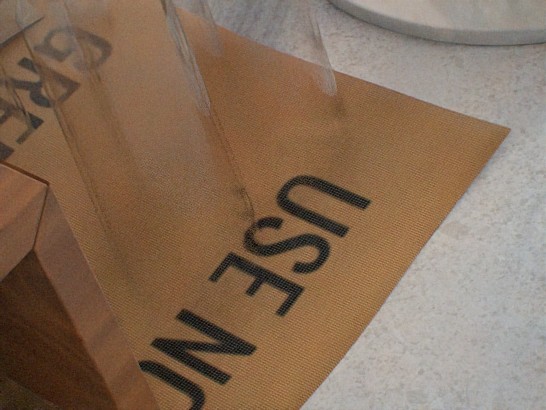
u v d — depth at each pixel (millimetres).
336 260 680
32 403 664
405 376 631
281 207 710
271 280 681
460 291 655
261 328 663
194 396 646
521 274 653
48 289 553
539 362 621
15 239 523
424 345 639
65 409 654
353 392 631
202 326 672
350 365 641
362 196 703
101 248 718
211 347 662
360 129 733
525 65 740
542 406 606
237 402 639
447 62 754
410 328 647
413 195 696
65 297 555
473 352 631
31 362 635
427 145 715
